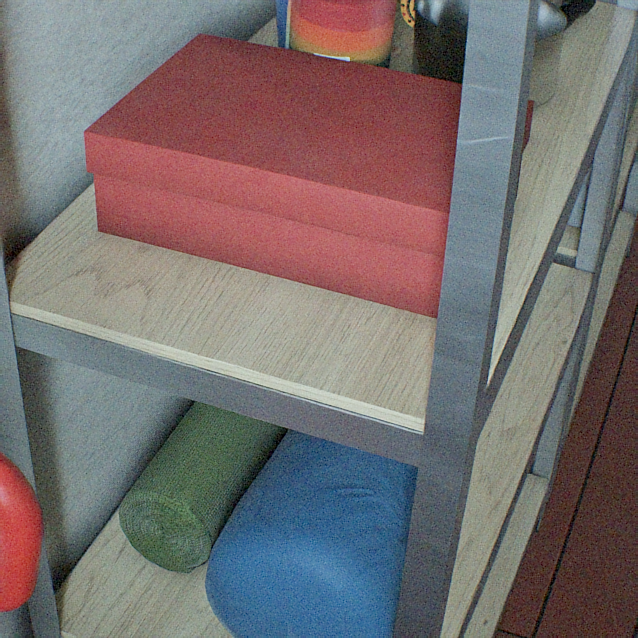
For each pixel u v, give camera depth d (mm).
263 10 1449
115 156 1000
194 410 1373
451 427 854
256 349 932
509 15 657
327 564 1091
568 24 1396
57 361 1201
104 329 956
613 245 2571
